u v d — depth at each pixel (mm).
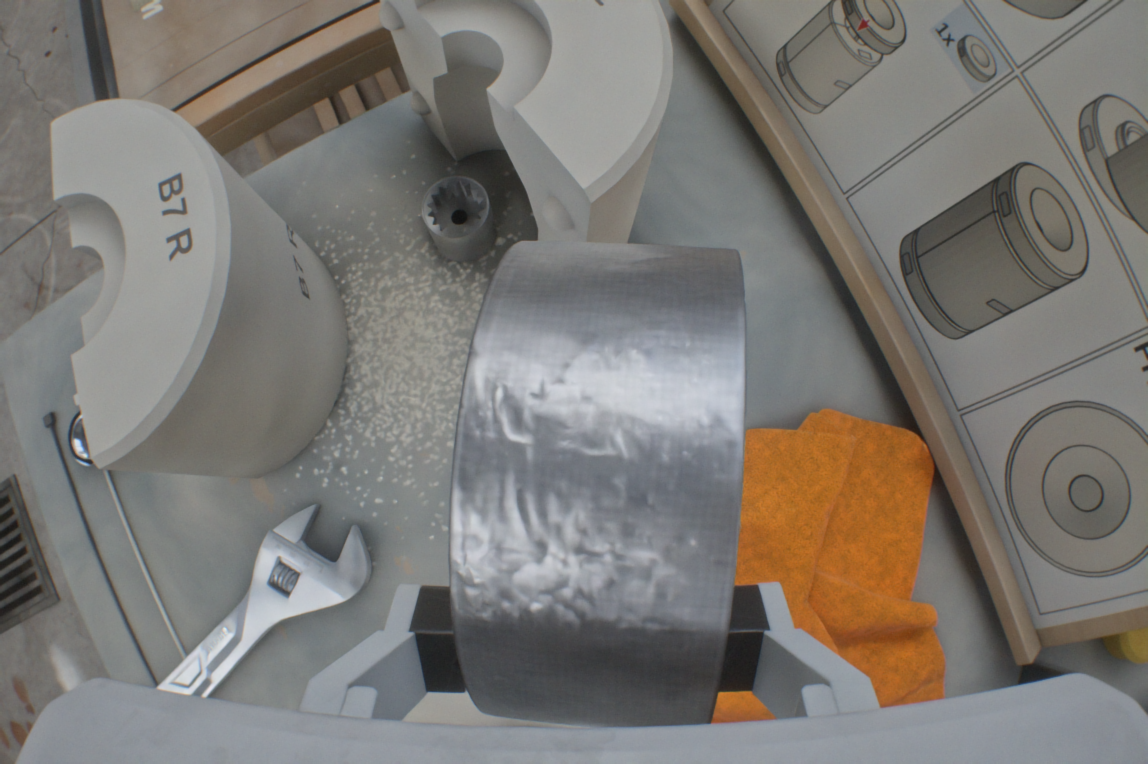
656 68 248
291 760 102
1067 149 284
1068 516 344
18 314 1254
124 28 419
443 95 355
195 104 403
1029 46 277
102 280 407
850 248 396
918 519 400
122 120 243
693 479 124
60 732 99
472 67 328
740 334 133
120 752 98
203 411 258
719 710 367
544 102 246
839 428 394
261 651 385
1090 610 343
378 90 1038
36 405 397
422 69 328
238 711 111
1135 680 392
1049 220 305
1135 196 263
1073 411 326
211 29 419
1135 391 293
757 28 397
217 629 377
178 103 412
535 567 127
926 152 347
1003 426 364
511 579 128
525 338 136
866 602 374
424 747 107
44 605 1182
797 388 409
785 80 398
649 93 247
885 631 383
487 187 418
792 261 418
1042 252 314
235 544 392
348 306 408
